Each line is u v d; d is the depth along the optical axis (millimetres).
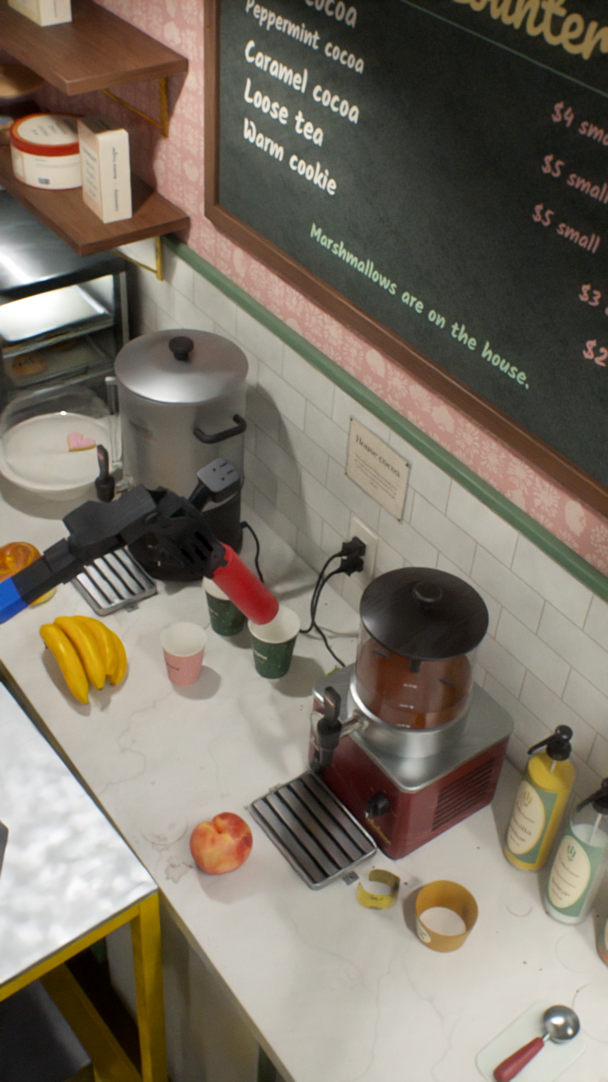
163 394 1965
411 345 1770
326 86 1714
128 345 2073
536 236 1477
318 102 1744
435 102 1540
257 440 2287
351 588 2192
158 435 2013
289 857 1784
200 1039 2073
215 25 1875
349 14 1616
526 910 1755
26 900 1690
